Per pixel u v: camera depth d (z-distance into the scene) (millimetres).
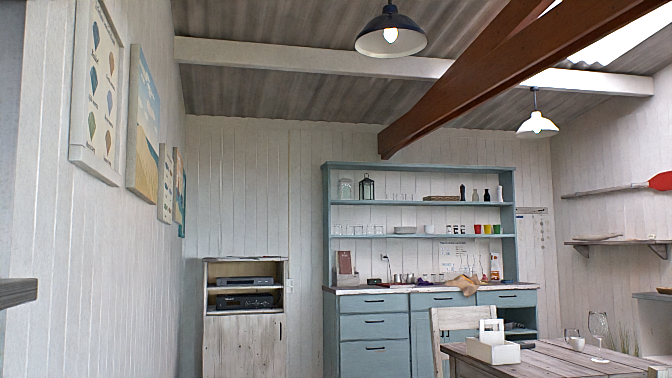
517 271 4610
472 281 4305
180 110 3708
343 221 4519
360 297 3960
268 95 4063
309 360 4322
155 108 1973
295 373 4283
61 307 903
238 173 4365
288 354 4288
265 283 3888
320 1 2892
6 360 668
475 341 2162
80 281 1027
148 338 2123
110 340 1338
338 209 4523
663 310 3415
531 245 4958
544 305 4914
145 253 1982
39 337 793
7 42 685
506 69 2616
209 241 4244
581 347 2275
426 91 4063
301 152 4519
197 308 4158
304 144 4534
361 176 4609
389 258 4581
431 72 3481
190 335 4120
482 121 4822
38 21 765
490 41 2831
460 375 2360
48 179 823
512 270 4676
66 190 921
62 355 914
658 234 3864
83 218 1042
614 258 4286
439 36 3277
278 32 3151
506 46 2619
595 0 2004
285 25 3115
